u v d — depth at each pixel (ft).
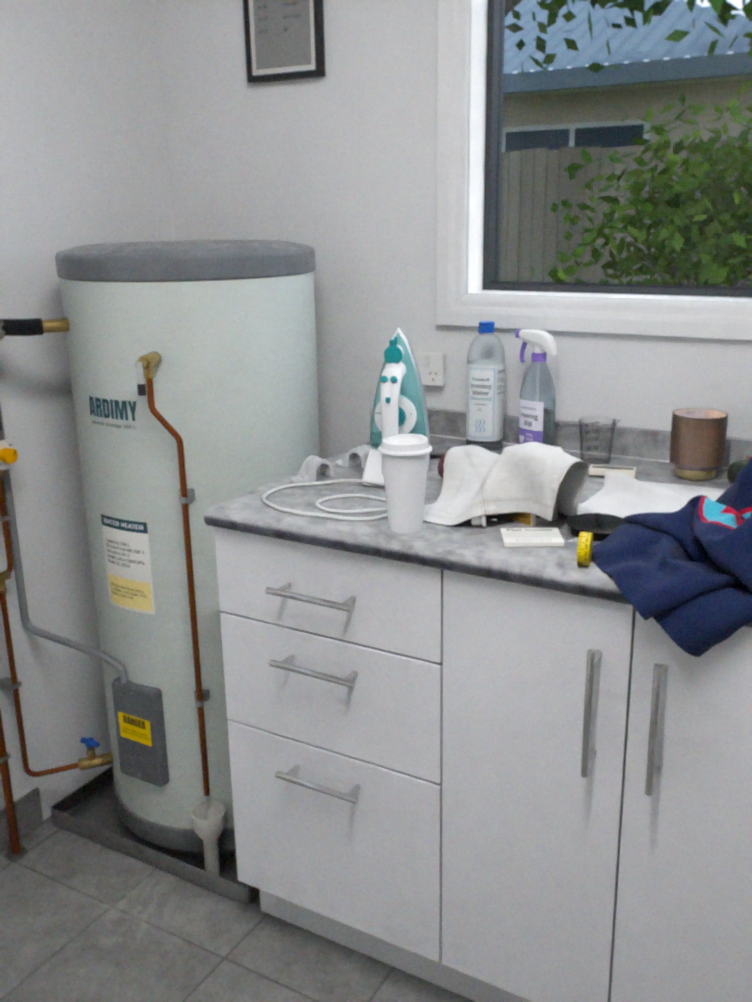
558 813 4.860
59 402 7.129
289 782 5.771
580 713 4.646
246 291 5.974
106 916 6.520
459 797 5.152
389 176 6.835
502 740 4.916
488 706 4.904
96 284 5.932
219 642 6.530
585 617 4.499
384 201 6.905
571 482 5.074
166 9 7.408
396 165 6.786
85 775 7.887
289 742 5.684
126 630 6.638
